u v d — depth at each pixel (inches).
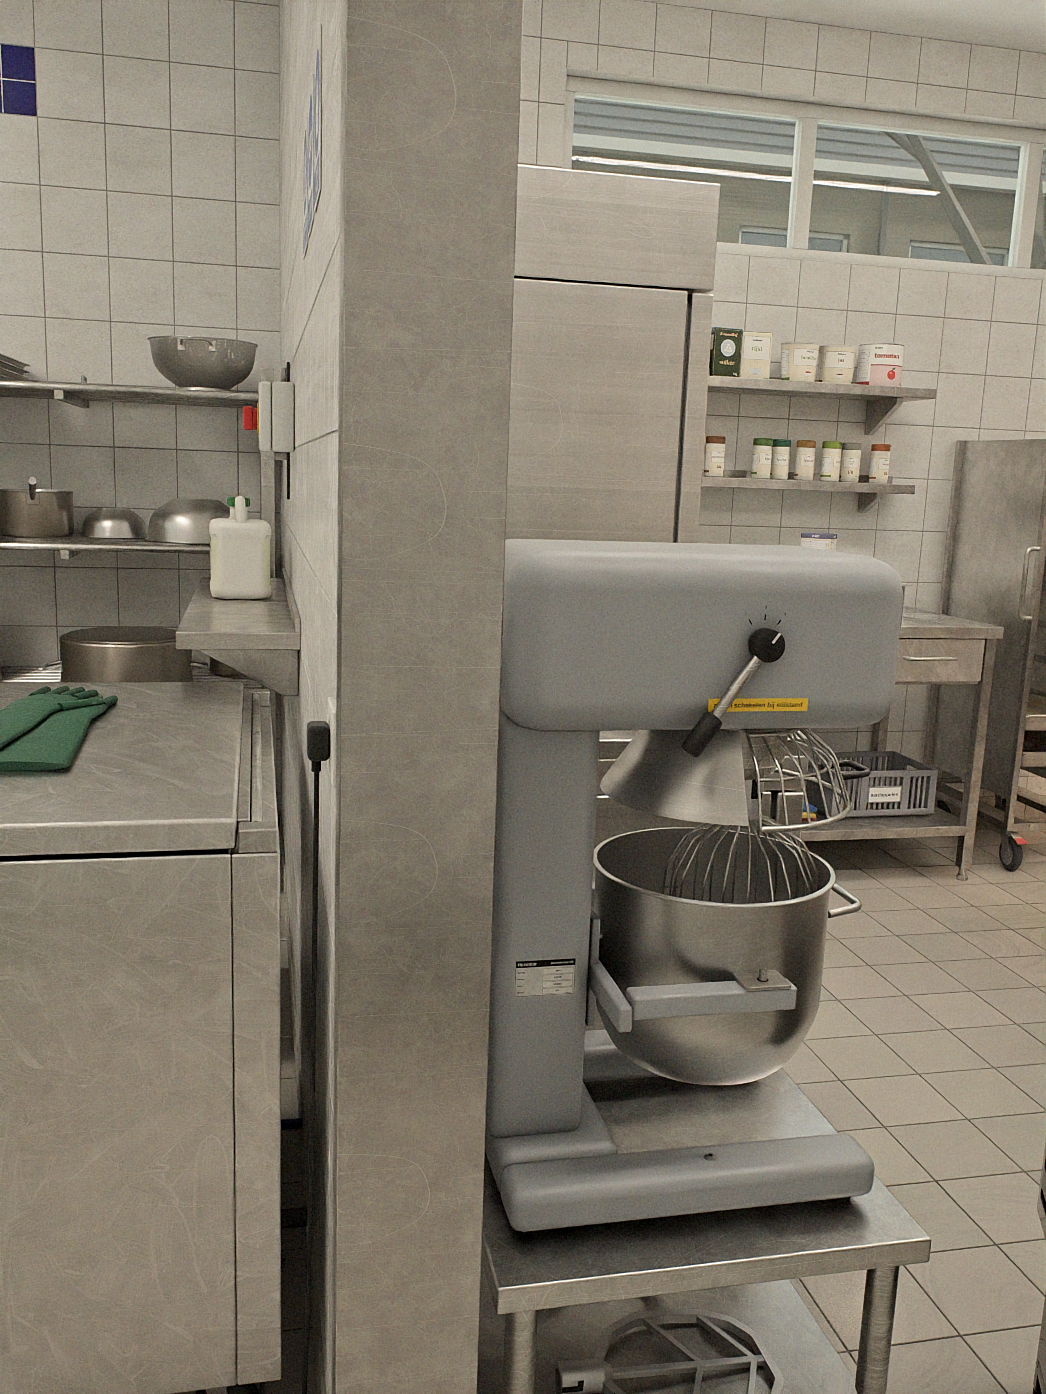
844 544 179.52
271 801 65.61
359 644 45.91
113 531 146.56
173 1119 58.38
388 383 44.25
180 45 147.16
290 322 114.39
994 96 171.04
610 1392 62.12
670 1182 58.15
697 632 55.40
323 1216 65.08
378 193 42.88
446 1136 50.82
